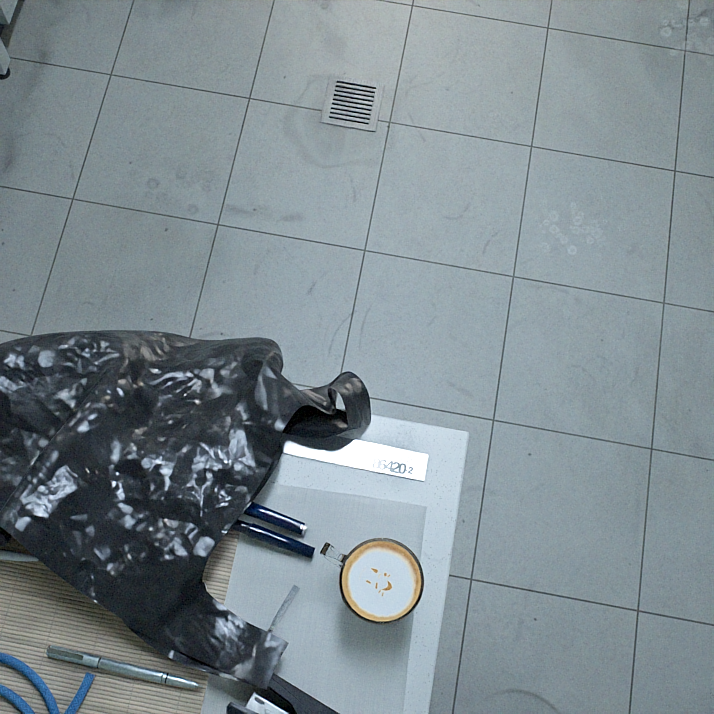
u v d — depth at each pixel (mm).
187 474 1030
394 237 2072
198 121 2152
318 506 1076
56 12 2236
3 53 2121
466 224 2085
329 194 2101
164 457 1034
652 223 2094
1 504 1059
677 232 2089
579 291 2040
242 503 1032
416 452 1098
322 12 2251
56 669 1012
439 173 2123
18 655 1015
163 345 1176
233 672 989
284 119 2158
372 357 1985
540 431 1942
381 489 1085
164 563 996
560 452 1929
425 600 1048
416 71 2205
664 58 2229
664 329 2017
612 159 2142
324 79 2193
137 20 2234
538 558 1862
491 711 1772
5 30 2218
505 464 1919
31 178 2099
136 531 1011
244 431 1059
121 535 1009
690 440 1942
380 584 987
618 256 2068
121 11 2241
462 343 1998
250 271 2040
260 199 2094
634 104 2188
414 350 1991
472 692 1782
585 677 1794
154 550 999
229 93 2177
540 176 2125
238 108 2165
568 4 2272
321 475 1089
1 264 2034
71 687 1006
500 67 2213
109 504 1012
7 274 2027
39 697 1003
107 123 2146
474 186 2114
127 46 2211
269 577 1050
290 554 1058
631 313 2027
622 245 2076
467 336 2003
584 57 2226
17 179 2098
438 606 1046
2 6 2054
